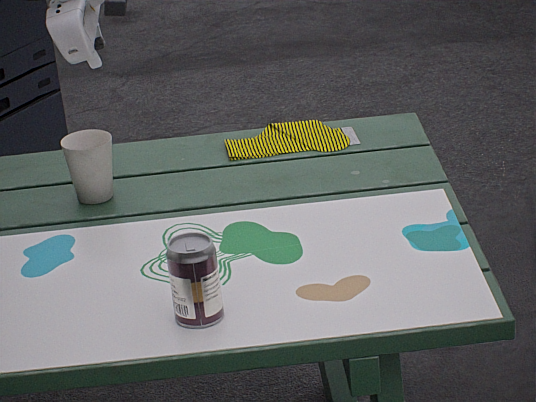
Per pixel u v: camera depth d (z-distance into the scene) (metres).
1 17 3.799
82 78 4.709
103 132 2.261
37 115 4.002
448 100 4.297
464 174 3.831
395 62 4.613
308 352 1.849
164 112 4.385
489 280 1.949
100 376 1.839
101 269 2.061
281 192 2.246
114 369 1.836
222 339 1.863
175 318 1.911
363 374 1.874
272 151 2.378
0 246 2.151
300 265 2.026
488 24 4.873
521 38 4.728
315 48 4.786
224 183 2.291
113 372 1.838
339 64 4.635
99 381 1.843
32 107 3.979
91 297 1.989
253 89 4.497
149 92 4.546
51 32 1.988
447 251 2.028
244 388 2.993
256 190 2.259
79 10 1.991
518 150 3.940
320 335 1.853
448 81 4.433
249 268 2.029
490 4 5.060
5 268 2.086
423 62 4.595
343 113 4.268
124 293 1.993
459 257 2.010
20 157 2.450
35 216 2.238
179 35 5.012
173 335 1.882
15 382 1.832
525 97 4.274
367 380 1.879
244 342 1.853
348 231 2.107
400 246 2.053
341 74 4.554
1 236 2.181
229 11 5.206
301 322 1.886
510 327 1.859
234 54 4.795
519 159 3.888
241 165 2.362
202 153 2.403
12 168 2.411
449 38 4.777
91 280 2.034
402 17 5.001
